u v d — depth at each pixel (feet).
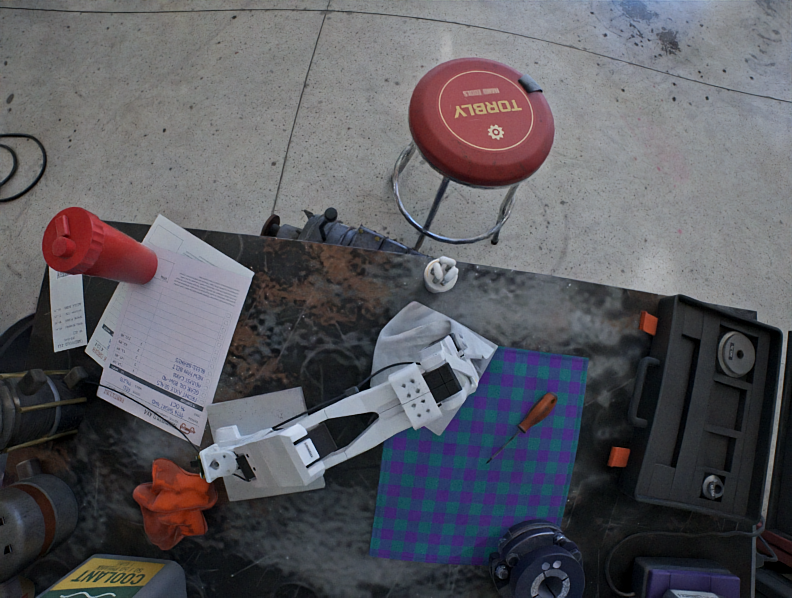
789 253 4.941
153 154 5.116
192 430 1.802
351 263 1.933
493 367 1.858
